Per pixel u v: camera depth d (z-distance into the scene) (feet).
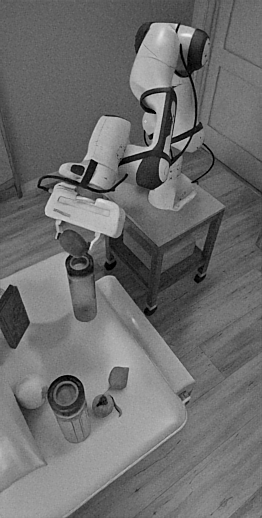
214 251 6.954
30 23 5.800
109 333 3.490
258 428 4.885
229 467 4.571
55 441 2.853
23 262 6.630
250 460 4.631
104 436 2.890
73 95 7.063
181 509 4.271
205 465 4.577
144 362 3.318
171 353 3.900
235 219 7.557
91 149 2.727
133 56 7.250
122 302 4.241
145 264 5.712
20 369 3.224
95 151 2.702
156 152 2.798
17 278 3.887
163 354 3.836
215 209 5.051
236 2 6.793
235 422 4.926
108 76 7.226
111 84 7.386
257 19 6.573
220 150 8.706
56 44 6.243
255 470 4.559
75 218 2.761
